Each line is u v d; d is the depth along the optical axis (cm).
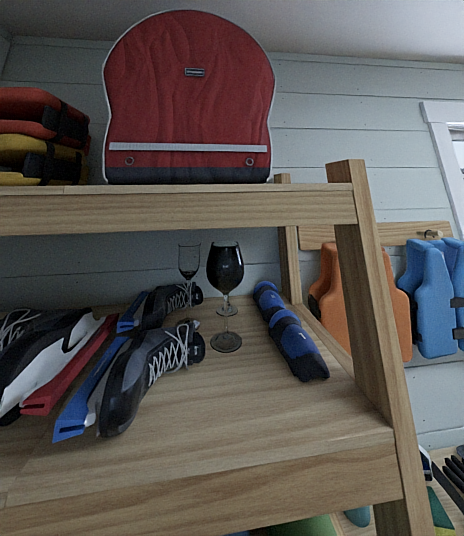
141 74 47.2
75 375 39.1
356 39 102.9
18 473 29.1
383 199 96.0
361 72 113.8
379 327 37.5
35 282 73.2
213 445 32.0
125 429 32.4
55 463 30.1
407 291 81.3
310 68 110.7
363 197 43.5
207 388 41.2
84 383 36.7
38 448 31.9
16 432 34.1
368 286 39.4
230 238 84.2
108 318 58.0
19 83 91.0
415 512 31.4
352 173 44.7
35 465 29.9
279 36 100.2
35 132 44.6
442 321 75.2
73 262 76.1
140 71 47.4
